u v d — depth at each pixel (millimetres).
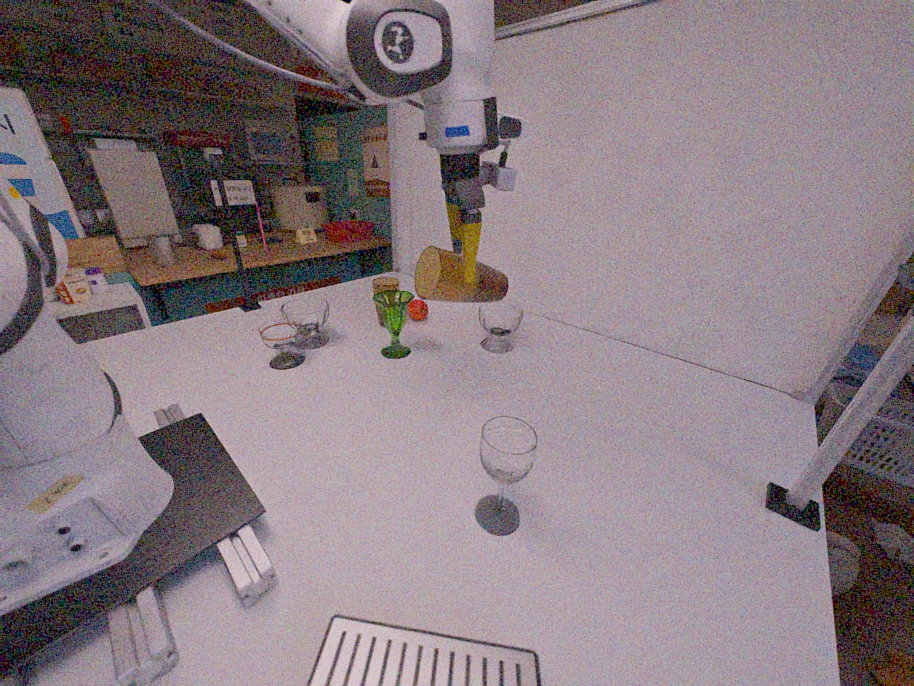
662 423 719
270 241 1731
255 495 484
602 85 897
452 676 322
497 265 1298
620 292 1024
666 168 860
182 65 2583
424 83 367
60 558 384
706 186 818
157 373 837
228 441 640
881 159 639
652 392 820
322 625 388
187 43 2713
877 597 1153
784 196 737
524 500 542
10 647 328
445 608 406
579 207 1030
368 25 323
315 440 648
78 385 361
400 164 1480
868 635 1057
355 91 385
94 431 382
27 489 355
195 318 1136
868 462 1709
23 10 2140
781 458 638
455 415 724
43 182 1176
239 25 2915
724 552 476
